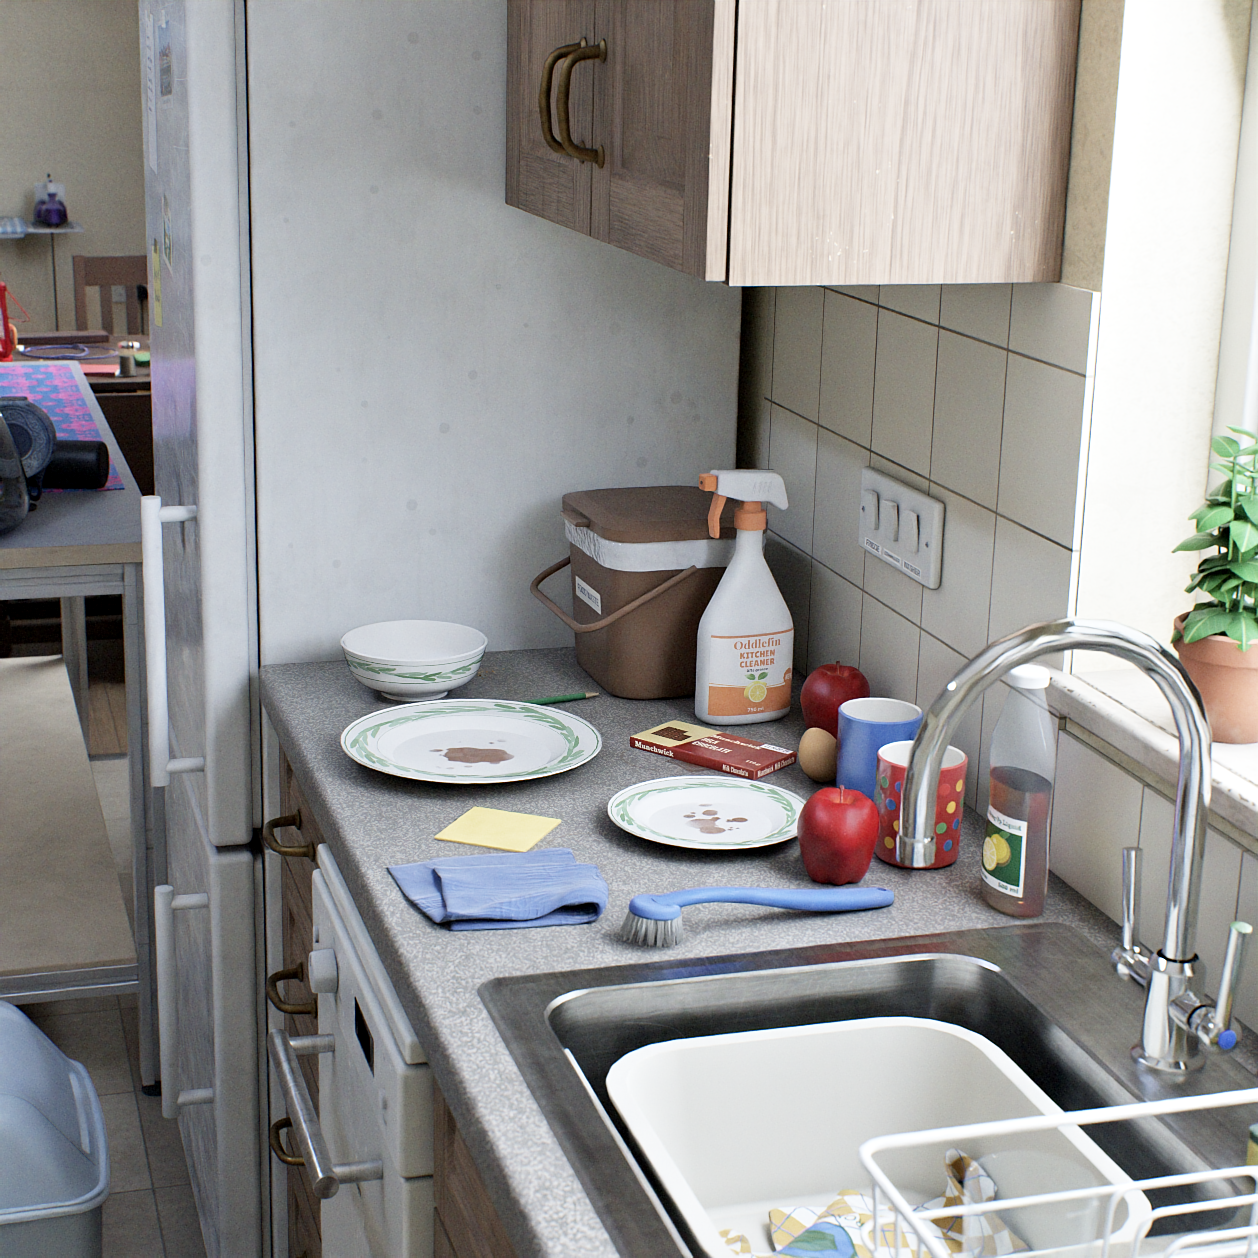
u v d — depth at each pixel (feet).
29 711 14.909
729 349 8.640
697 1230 4.782
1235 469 5.711
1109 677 6.381
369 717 7.564
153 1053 11.344
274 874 8.679
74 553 10.522
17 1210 7.853
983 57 6.100
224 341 8.082
